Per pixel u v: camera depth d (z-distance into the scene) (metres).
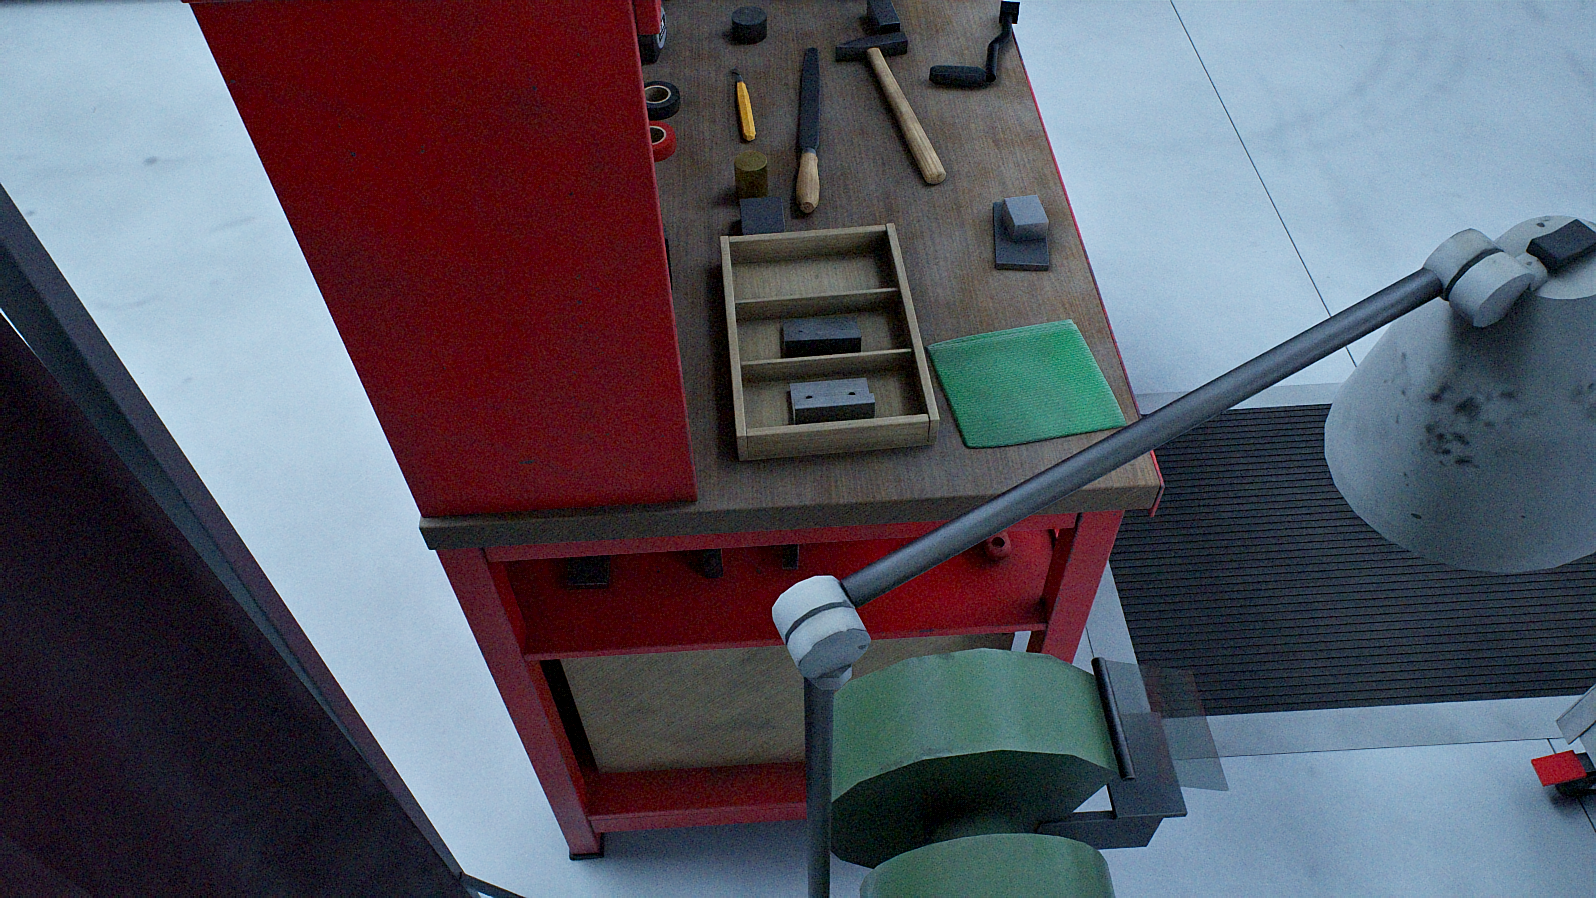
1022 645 2.035
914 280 1.315
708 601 1.378
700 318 1.284
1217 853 1.796
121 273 2.714
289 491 2.291
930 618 1.357
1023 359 1.225
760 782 1.733
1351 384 0.579
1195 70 3.142
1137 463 1.139
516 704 1.418
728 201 1.412
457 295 0.900
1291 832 1.815
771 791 1.724
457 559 1.174
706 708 1.603
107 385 0.770
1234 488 2.224
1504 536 0.528
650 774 1.745
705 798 1.719
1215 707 1.936
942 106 1.527
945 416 1.184
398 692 2.004
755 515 1.124
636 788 1.731
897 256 1.281
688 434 1.044
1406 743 1.901
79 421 0.722
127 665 0.857
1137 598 2.076
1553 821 1.818
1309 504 2.196
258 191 2.900
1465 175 2.830
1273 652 1.999
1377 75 3.105
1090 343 1.245
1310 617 2.041
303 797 1.082
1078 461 0.464
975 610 1.362
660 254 0.880
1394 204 2.768
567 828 1.723
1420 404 0.513
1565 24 3.235
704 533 1.143
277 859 1.087
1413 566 2.107
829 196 1.414
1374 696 1.942
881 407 1.187
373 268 0.875
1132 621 2.047
